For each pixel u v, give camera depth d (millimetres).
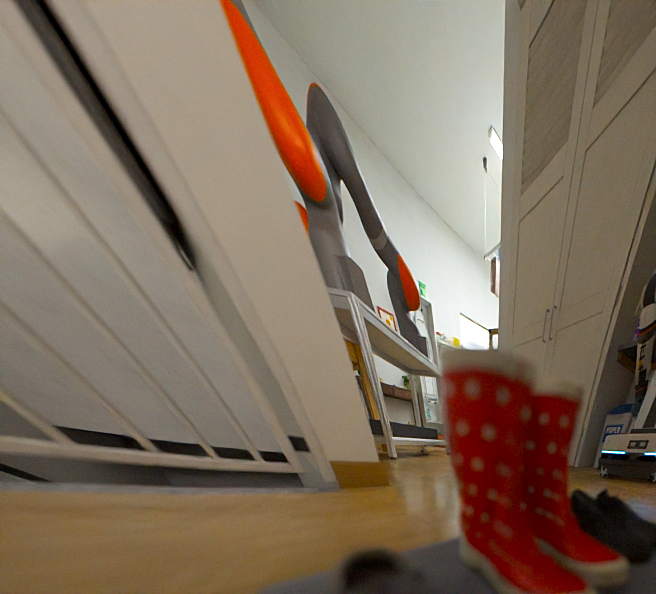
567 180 1695
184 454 2784
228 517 442
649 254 1622
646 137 1448
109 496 479
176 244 822
